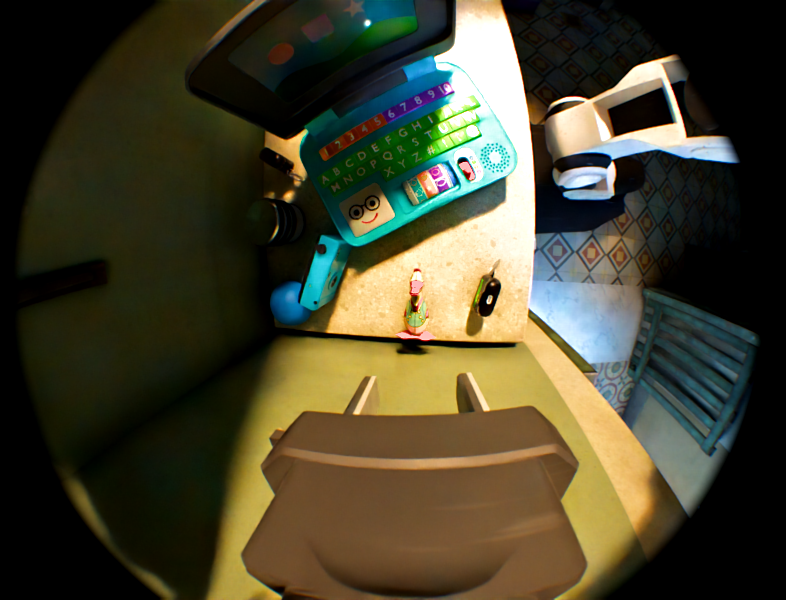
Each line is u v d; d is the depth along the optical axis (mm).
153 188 189
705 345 428
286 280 419
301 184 371
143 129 151
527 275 332
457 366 338
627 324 932
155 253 207
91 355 125
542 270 997
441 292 367
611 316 951
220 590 53
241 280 364
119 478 95
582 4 469
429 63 219
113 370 148
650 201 752
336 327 419
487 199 319
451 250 349
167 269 226
